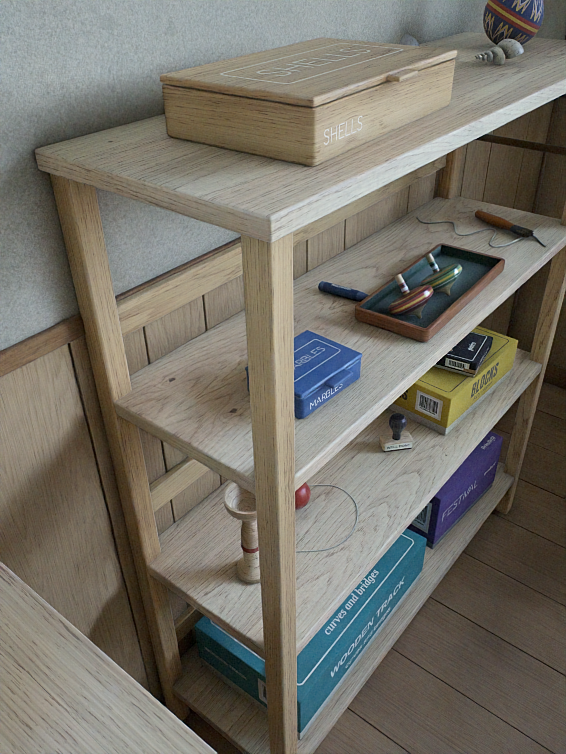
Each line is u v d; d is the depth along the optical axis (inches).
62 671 19.05
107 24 25.47
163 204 21.47
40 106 24.51
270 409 23.52
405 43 35.74
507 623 53.71
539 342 52.77
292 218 19.63
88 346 29.93
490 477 57.86
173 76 24.26
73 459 31.81
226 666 43.05
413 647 52.09
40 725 17.79
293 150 22.47
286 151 22.66
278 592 29.23
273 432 24.07
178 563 37.58
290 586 29.76
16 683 18.77
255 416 24.29
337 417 29.77
